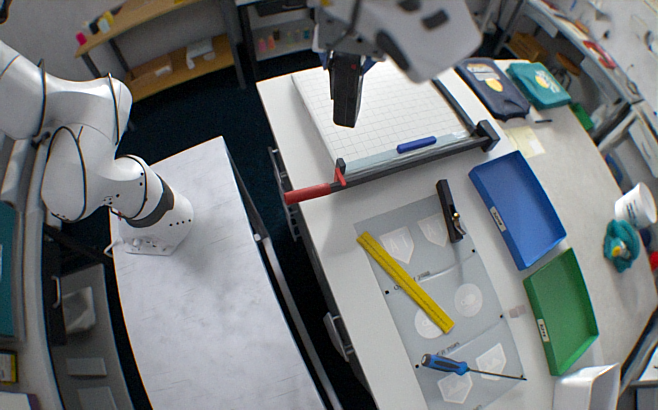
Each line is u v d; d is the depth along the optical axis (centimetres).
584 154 89.6
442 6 13.3
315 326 139.3
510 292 59.3
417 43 14.1
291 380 50.1
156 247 60.5
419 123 76.1
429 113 78.0
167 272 59.1
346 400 122.0
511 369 50.7
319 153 75.6
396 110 78.0
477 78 98.6
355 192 70.8
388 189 71.2
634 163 152.7
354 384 125.8
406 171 73.5
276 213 165.7
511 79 105.2
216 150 73.1
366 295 60.3
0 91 16.3
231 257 61.1
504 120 92.9
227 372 50.3
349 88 37.4
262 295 57.7
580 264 68.9
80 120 29.8
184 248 61.6
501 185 71.9
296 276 150.5
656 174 98.7
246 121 195.0
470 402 48.3
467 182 72.4
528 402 45.9
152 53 197.3
